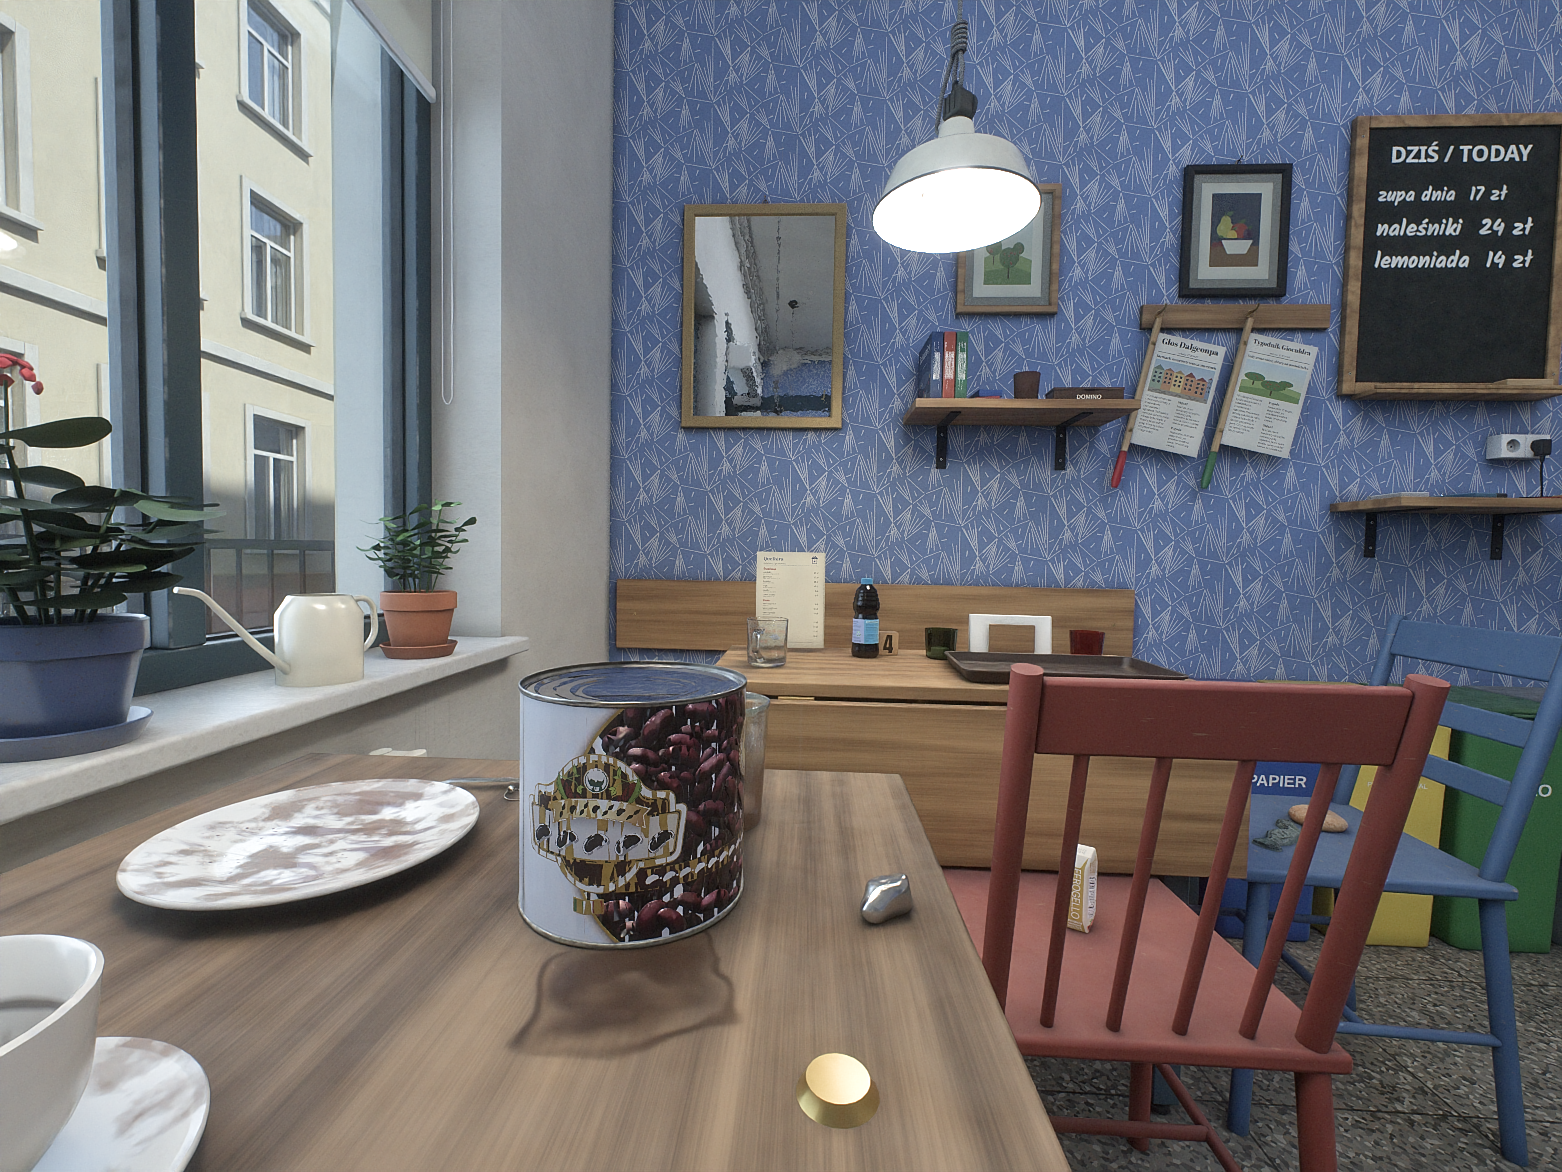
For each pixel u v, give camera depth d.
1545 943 1.644
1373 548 1.974
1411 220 1.918
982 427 2.026
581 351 1.811
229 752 0.727
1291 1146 1.087
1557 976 1.558
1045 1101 1.169
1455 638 1.239
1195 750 0.605
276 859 0.422
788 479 2.066
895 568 2.059
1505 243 1.907
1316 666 2.000
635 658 2.117
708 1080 0.261
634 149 2.049
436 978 0.320
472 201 1.333
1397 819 0.605
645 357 2.075
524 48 1.420
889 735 1.063
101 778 0.548
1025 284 1.991
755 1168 0.224
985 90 1.984
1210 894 0.653
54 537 0.612
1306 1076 0.688
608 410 2.064
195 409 0.834
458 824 0.460
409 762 0.644
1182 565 2.010
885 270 2.022
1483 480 1.951
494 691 1.346
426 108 1.313
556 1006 0.302
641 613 2.084
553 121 1.585
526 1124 0.239
